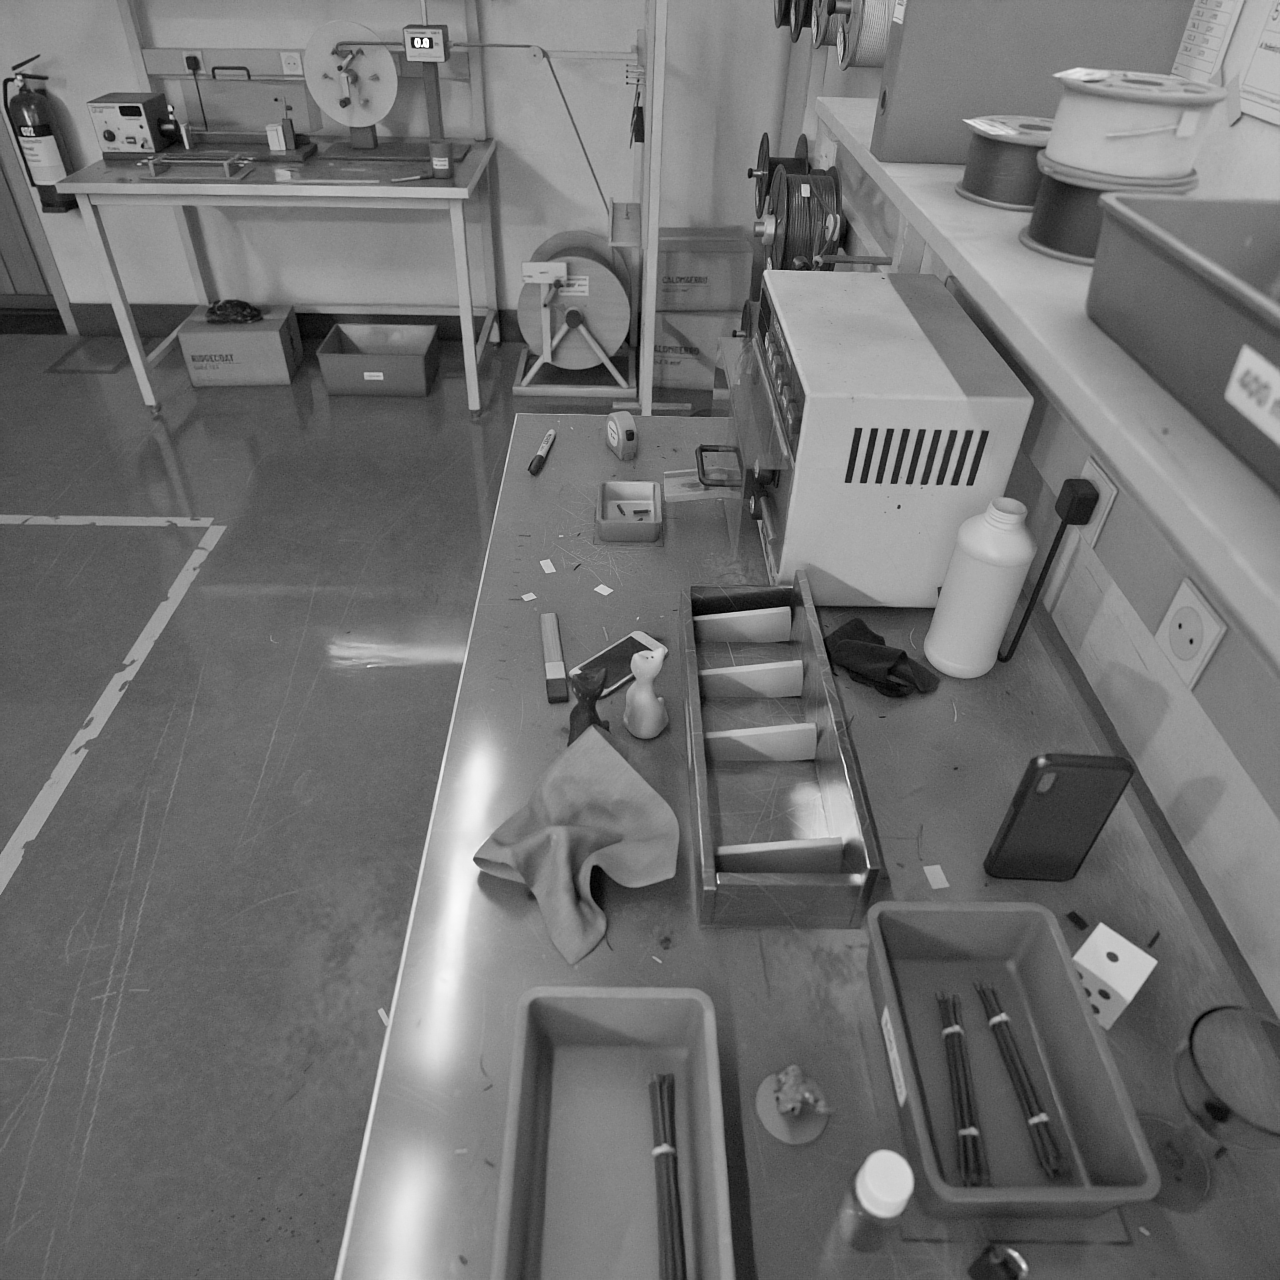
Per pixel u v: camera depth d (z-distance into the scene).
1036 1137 0.676
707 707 1.040
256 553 2.647
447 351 3.811
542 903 0.831
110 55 3.211
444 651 2.330
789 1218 0.643
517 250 3.664
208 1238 1.309
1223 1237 0.637
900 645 1.139
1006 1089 0.714
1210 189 0.896
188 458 3.069
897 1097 0.692
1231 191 0.864
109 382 3.519
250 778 1.987
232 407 3.371
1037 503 1.270
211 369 3.459
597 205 3.554
